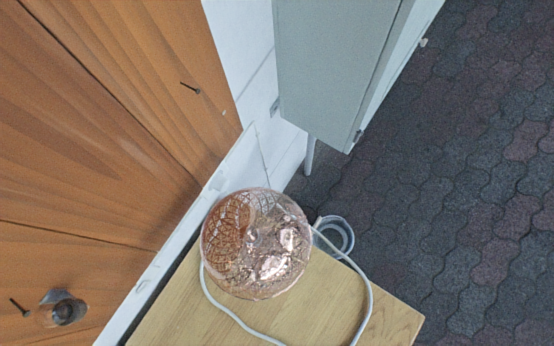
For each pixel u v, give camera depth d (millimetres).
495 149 1836
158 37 385
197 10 419
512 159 1821
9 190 326
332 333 833
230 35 563
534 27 1988
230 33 560
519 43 1970
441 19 2021
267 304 852
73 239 444
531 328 1637
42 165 341
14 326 440
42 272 428
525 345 1622
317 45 653
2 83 271
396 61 735
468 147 1843
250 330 834
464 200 1779
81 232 450
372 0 499
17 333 453
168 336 843
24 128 305
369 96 701
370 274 1709
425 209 1774
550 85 1907
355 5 524
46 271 433
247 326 842
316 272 866
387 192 1800
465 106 1898
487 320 1651
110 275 581
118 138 414
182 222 797
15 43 264
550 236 1727
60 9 279
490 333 1636
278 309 849
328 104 818
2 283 382
